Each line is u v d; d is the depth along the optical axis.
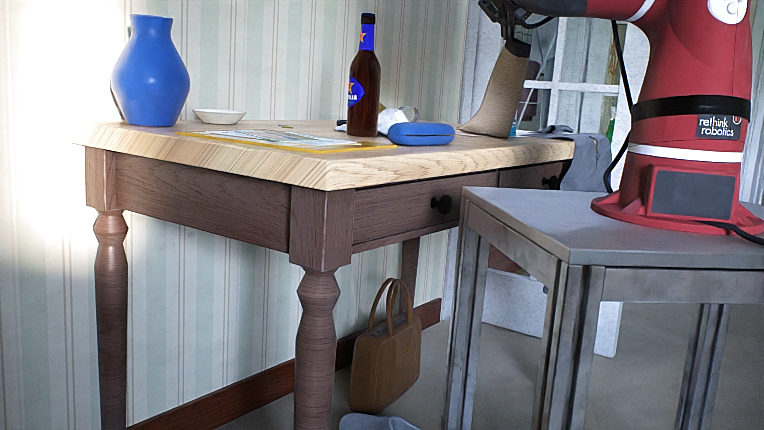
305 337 0.942
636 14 0.862
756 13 3.538
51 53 1.165
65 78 1.193
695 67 0.787
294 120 1.637
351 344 2.040
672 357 2.296
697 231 0.769
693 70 0.787
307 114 1.730
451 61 2.273
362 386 1.727
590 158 1.657
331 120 1.746
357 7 1.822
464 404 1.056
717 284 0.679
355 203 0.970
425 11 2.094
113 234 1.215
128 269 1.368
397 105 2.055
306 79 1.705
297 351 0.955
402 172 0.988
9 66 1.111
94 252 1.298
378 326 1.824
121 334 1.265
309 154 0.902
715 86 0.779
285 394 1.822
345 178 0.880
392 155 0.965
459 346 1.034
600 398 1.942
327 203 0.886
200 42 1.419
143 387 1.448
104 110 1.265
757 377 2.169
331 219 0.899
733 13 0.772
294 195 0.915
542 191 1.024
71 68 1.199
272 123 1.474
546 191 1.027
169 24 1.179
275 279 1.736
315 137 1.097
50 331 1.250
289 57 1.643
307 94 1.718
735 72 0.783
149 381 1.458
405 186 1.072
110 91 1.269
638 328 2.570
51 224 1.217
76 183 1.244
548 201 0.929
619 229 0.760
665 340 2.458
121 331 1.264
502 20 1.421
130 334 1.398
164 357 1.481
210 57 1.447
